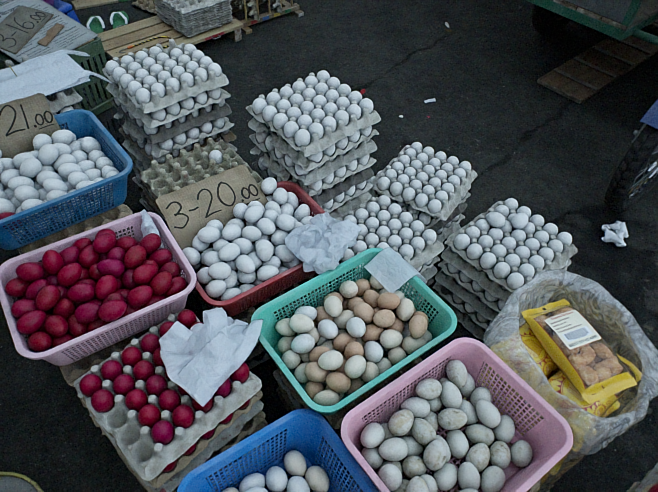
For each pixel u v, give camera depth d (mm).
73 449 1499
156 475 1078
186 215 1484
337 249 1348
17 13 1922
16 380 1628
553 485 1461
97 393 1131
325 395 1194
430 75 2840
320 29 3126
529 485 1016
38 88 1558
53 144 1489
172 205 1481
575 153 2444
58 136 1511
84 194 1404
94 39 1949
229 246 1371
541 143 2485
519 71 2893
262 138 1663
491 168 2356
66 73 1612
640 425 1602
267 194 1567
